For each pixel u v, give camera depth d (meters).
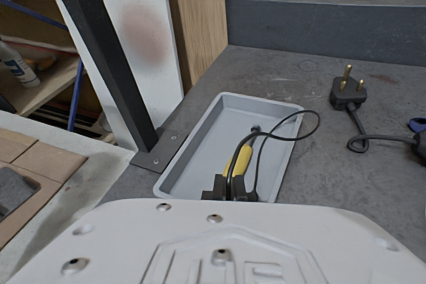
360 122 0.363
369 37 0.470
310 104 0.426
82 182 0.499
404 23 0.435
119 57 0.282
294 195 0.315
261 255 0.060
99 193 0.478
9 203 0.470
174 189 0.332
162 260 0.056
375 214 0.289
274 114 0.399
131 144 1.231
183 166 0.347
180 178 0.343
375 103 0.413
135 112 0.329
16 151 0.569
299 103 0.431
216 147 0.375
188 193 0.327
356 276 0.054
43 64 1.129
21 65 1.000
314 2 0.467
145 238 0.065
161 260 0.056
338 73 0.478
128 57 0.879
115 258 0.057
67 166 0.524
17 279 0.053
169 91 0.900
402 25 0.438
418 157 0.335
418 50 0.455
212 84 0.492
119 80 0.291
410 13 0.423
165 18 0.724
